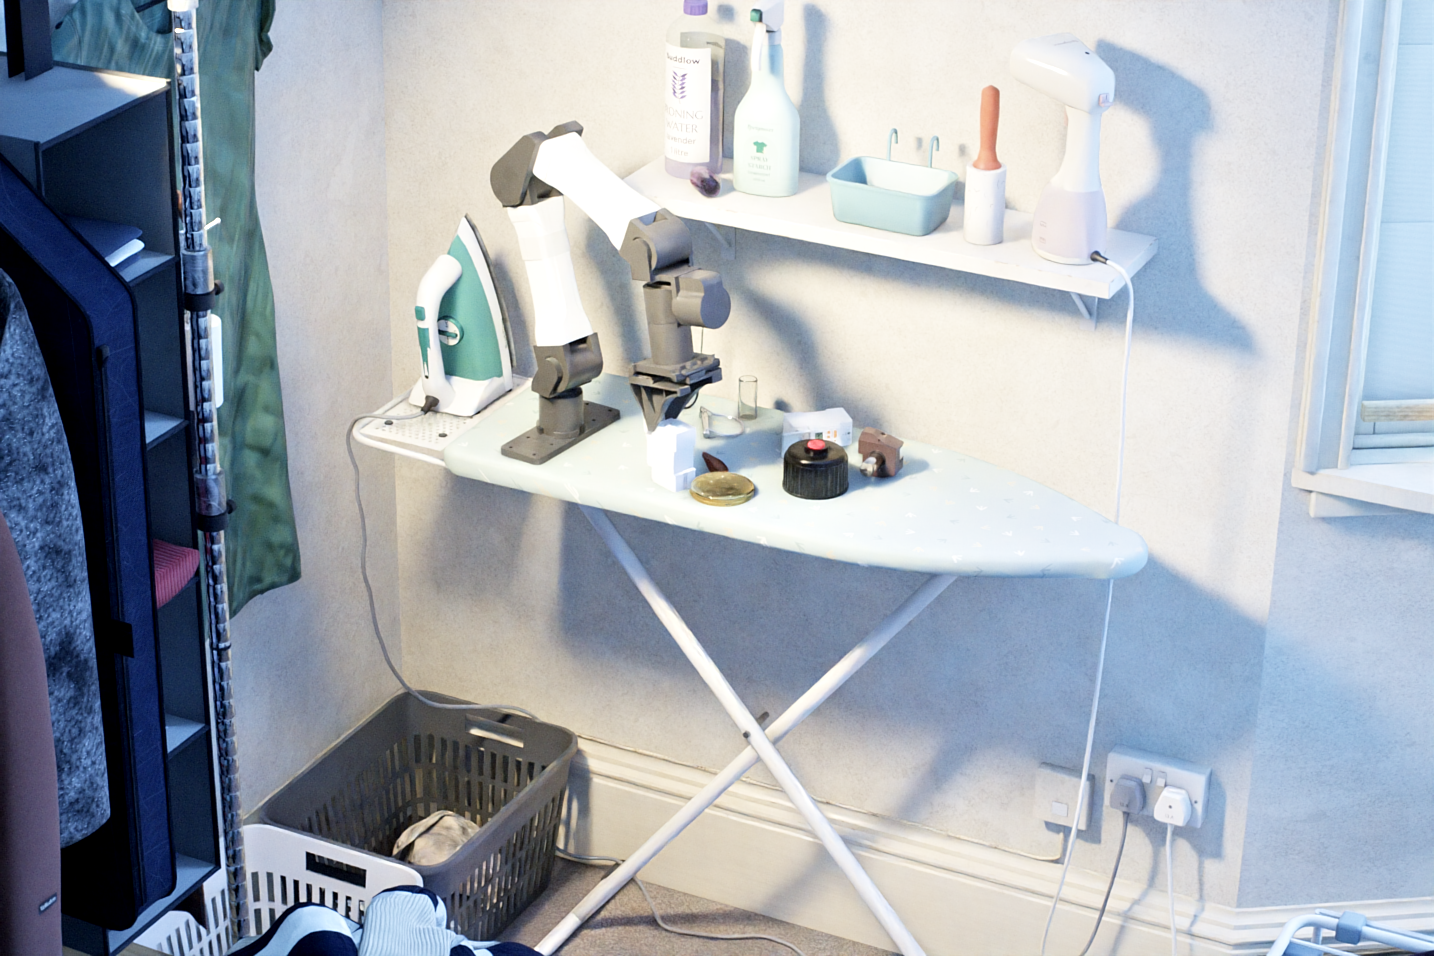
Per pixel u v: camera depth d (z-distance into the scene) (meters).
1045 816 4.434
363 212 4.516
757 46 4.023
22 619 2.877
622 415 4.336
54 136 3.095
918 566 3.972
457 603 4.809
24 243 3.020
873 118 4.151
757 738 4.356
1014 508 4.087
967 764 4.492
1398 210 3.960
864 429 4.167
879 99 4.136
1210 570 4.187
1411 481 4.038
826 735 4.587
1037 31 3.993
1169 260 4.035
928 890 4.586
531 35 4.344
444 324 4.356
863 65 4.127
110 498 3.101
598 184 4.028
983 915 4.558
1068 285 3.902
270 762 4.599
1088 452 4.201
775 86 4.078
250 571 4.314
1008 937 4.553
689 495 4.105
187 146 3.278
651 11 4.241
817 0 4.119
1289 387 4.027
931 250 3.972
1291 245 3.948
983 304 4.186
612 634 4.695
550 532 4.672
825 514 4.060
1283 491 4.092
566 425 4.232
